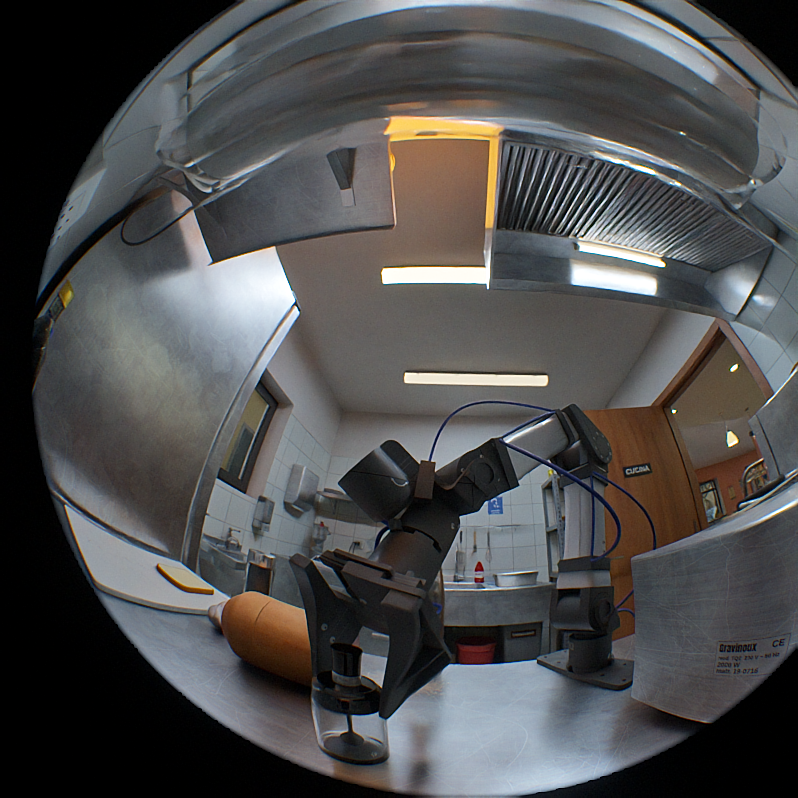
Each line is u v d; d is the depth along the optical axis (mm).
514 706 108
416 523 201
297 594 1094
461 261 1519
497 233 1144
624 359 2136
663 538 1096
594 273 1131
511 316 1832
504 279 962
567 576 269
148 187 141
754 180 209
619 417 1717
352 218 394
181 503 310
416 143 983
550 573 1702
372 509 200
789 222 269
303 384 2021
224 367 531
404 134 940
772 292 685
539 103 65
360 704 53
